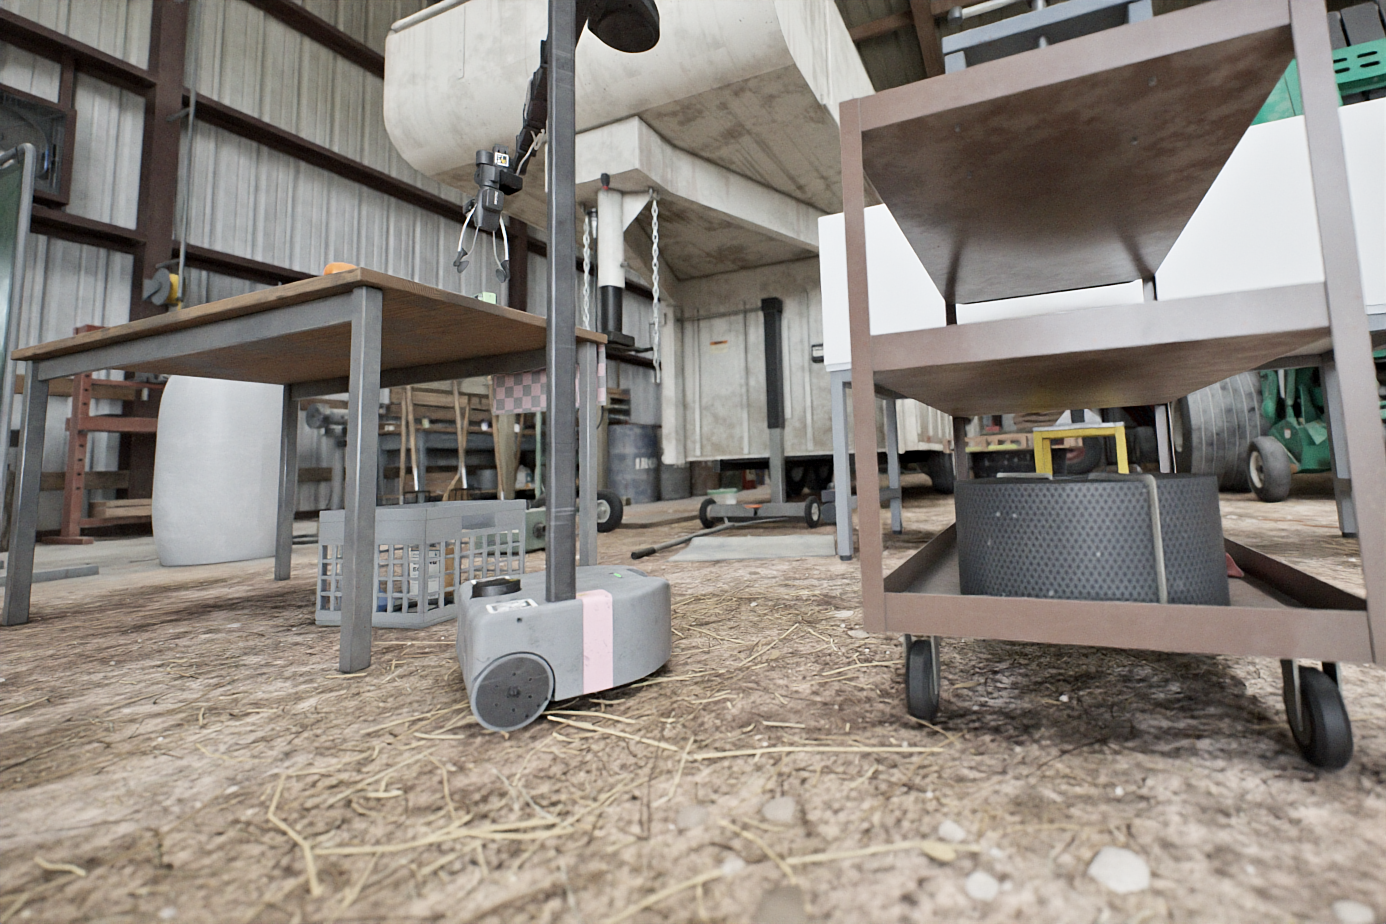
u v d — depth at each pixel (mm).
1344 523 2118
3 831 602
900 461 5383
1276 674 879
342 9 6500
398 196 6921
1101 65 702
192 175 5210
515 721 794
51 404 4368
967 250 1289
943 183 971
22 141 4295
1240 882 462
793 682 926
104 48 4759
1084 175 963
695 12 2166
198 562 2650
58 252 4464
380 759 725
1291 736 690
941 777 632
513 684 797
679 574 1923
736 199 3033
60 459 4389
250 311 1267
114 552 3349
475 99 2578
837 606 1407
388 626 1376
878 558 751
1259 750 662
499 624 795
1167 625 634
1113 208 1098
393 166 6913
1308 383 4316
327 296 1186
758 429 4377
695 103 2457
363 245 6528
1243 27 651
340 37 6277
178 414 2661
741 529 3240
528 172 2961
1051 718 763
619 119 2547
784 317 4370
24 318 4280
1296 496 3903
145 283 4730
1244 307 630
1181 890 456
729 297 4556
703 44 2207
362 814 606
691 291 4688
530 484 7378
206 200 5291
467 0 2680
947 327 744
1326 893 447
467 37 2599
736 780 643
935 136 829
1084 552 726
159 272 4700
